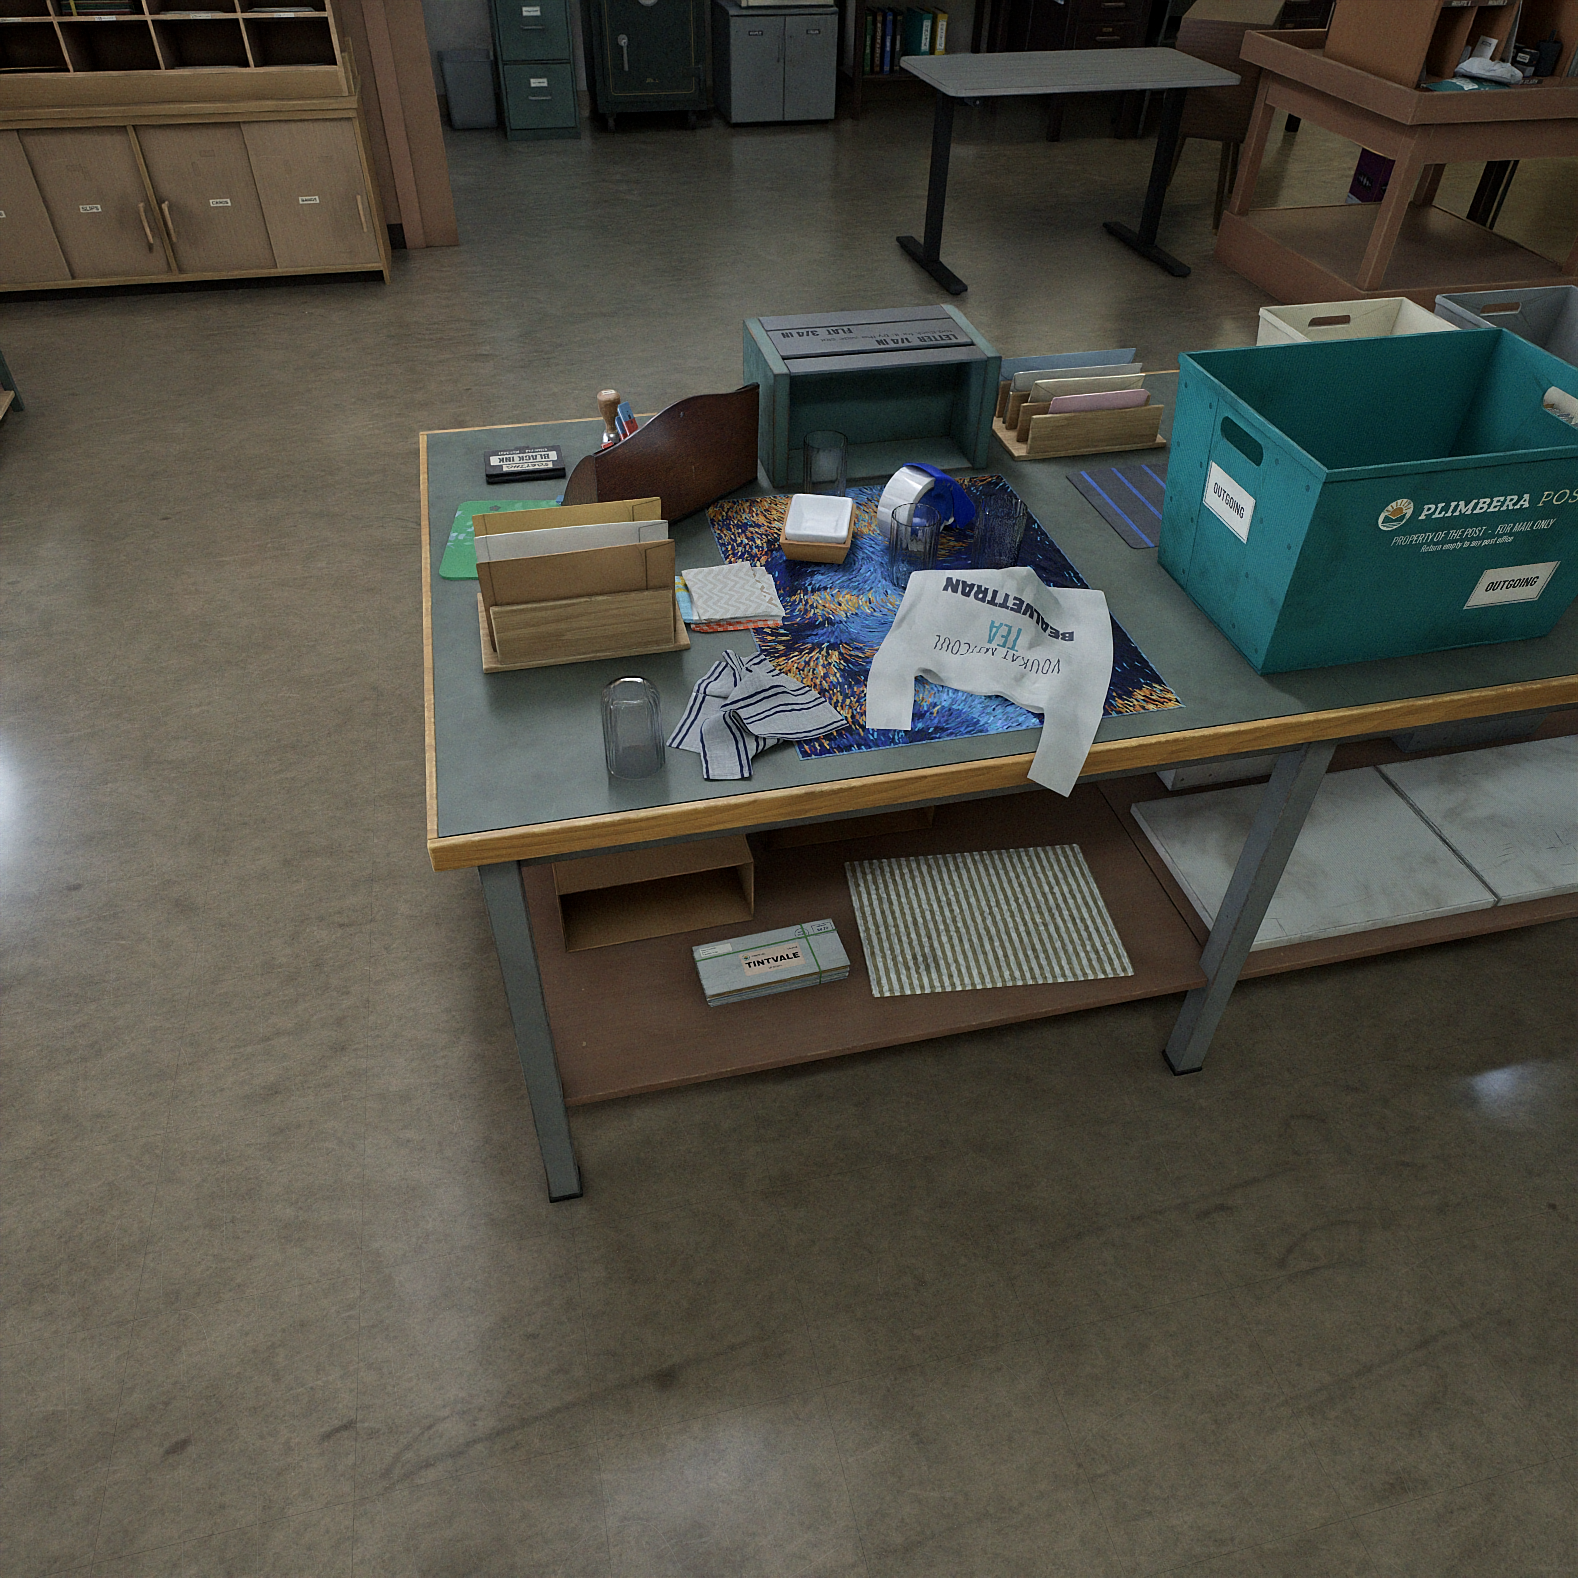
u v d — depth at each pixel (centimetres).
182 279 454.0
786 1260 173.4
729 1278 171.3
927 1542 146.7
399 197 490.4
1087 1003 179.9
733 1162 185.2
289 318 443.2
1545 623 153.1
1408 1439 156.7
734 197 569.1
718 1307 168.1
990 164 621.8
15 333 427.6
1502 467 131.3
